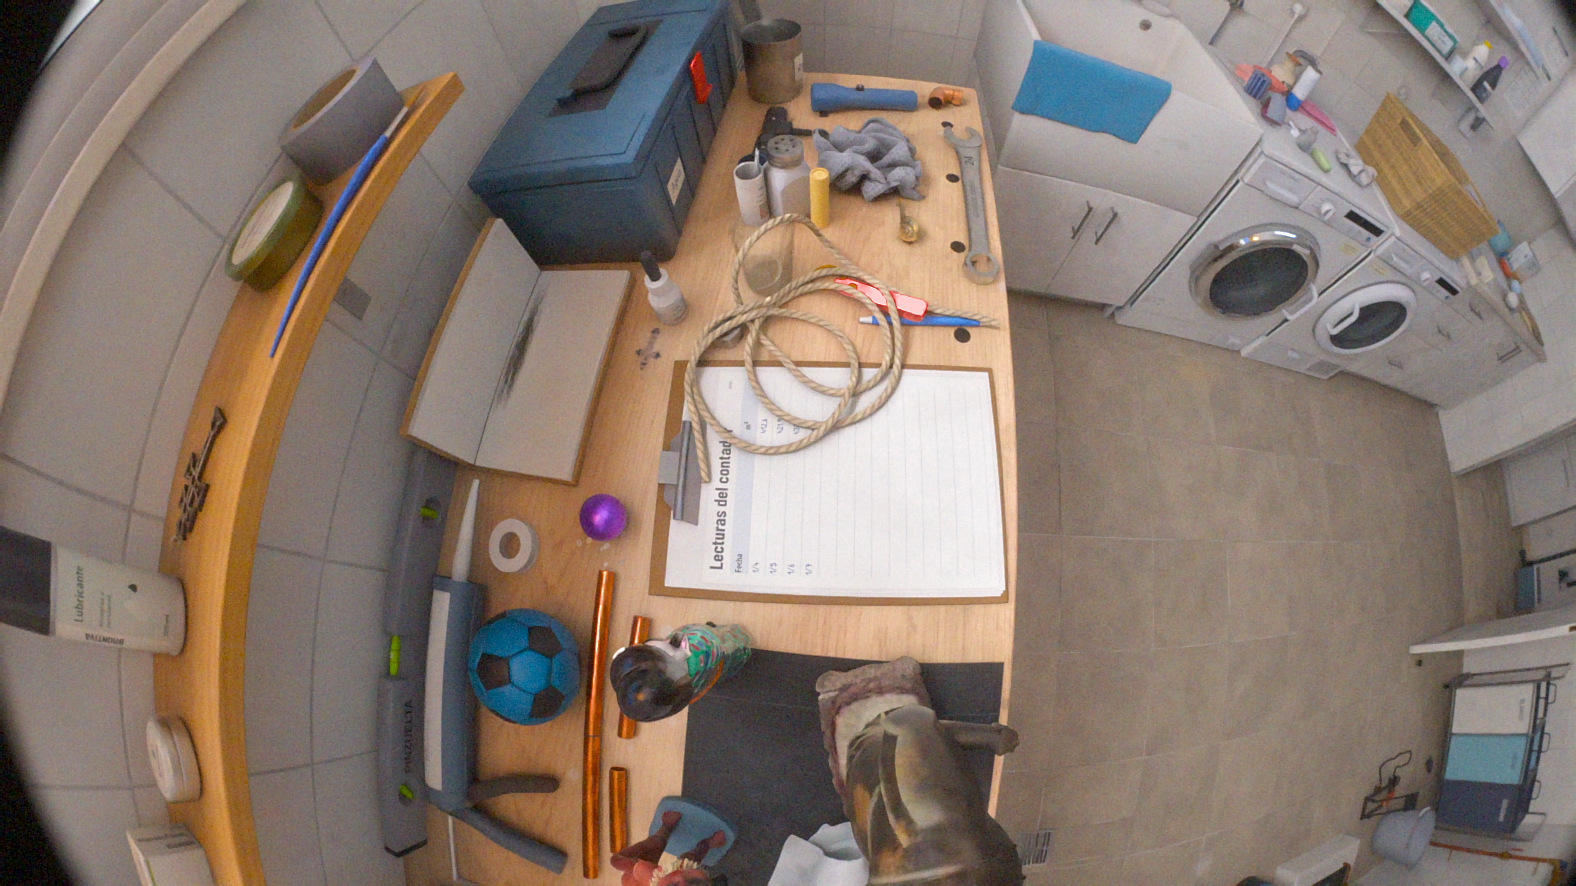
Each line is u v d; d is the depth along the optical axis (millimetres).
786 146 448
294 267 185
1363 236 760
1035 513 1310
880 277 508
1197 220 1006
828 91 564
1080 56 678
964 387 463
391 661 339
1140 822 1011
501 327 444
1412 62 474
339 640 303
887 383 465
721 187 554
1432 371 1120
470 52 356
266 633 220
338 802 251
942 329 488
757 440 448
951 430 450
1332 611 1161
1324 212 746
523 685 299
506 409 444
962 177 548
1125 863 970
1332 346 1166
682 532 423
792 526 424
